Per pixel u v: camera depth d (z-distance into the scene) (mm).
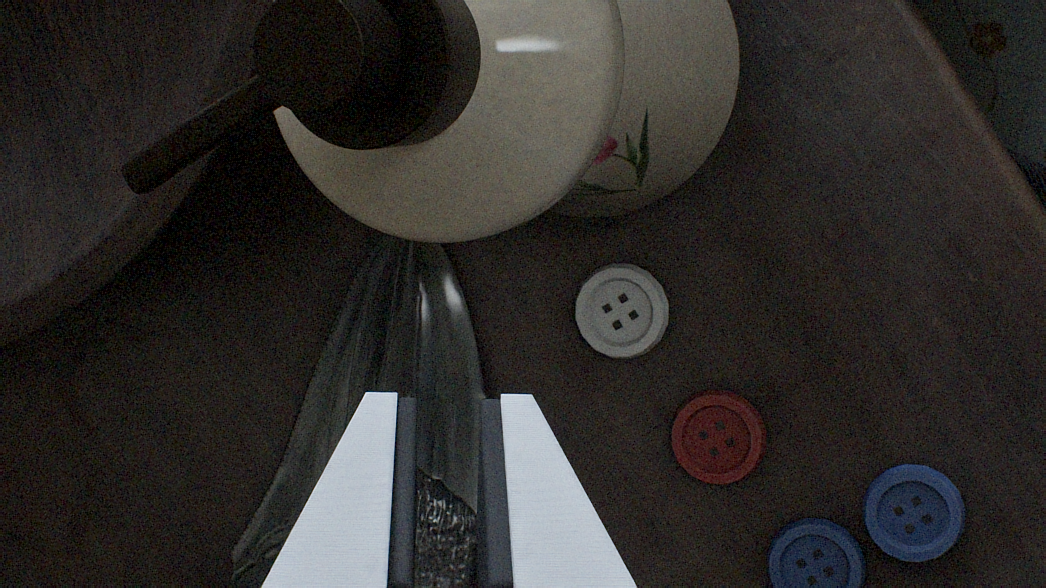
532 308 420
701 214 404
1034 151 516
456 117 272
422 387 419
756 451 402
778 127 395
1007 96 517
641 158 353
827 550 401
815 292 397
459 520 421
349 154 287
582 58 279
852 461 399
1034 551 389
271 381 445
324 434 433
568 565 130
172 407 456
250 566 445
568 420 421
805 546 402
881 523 396
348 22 238
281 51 242
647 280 405
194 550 459
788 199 397
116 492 465
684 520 414
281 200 438
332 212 434
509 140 279
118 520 466
